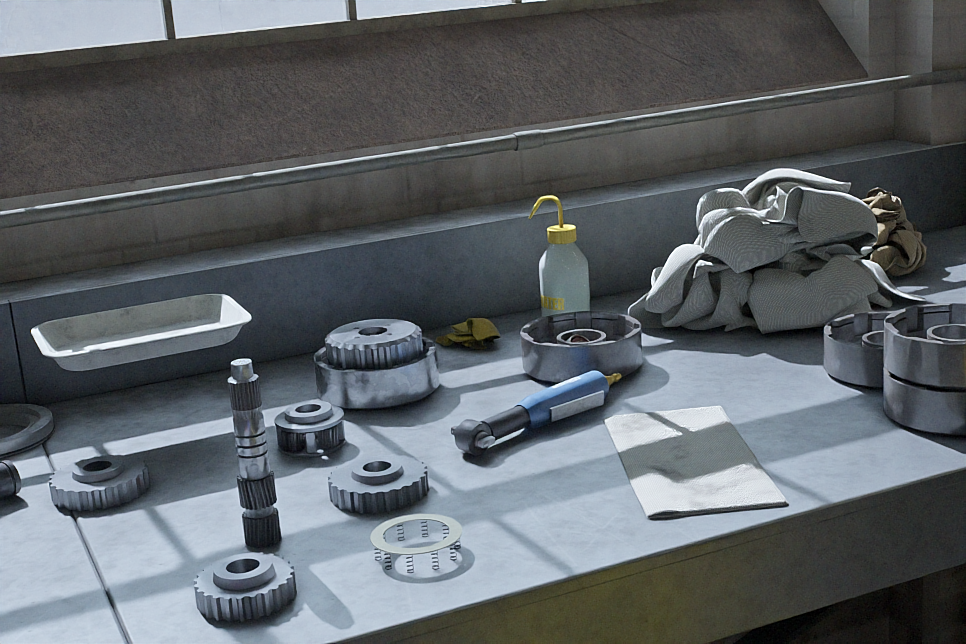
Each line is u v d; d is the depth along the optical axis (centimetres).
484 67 238.6
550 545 144.7
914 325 176.4
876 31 258.0
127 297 200.2
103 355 172.7
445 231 218.2
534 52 243.4
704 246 206.3
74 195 206.0
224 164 214.0
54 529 157.3
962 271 231.8
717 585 145.7
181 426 186.6
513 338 213.7
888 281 219.8
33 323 195.7
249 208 217.2
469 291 222.3
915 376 164.5
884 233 230.1
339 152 221.1
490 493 158.4
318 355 193.0
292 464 171.0
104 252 209.6
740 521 147.0
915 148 254.1
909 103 259.6
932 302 216.4
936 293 220.8
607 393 183.4
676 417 175.9
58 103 213.9
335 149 220.7
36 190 203.6
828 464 159.6
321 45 233.2
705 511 149.5
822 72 256.9
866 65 259.5
